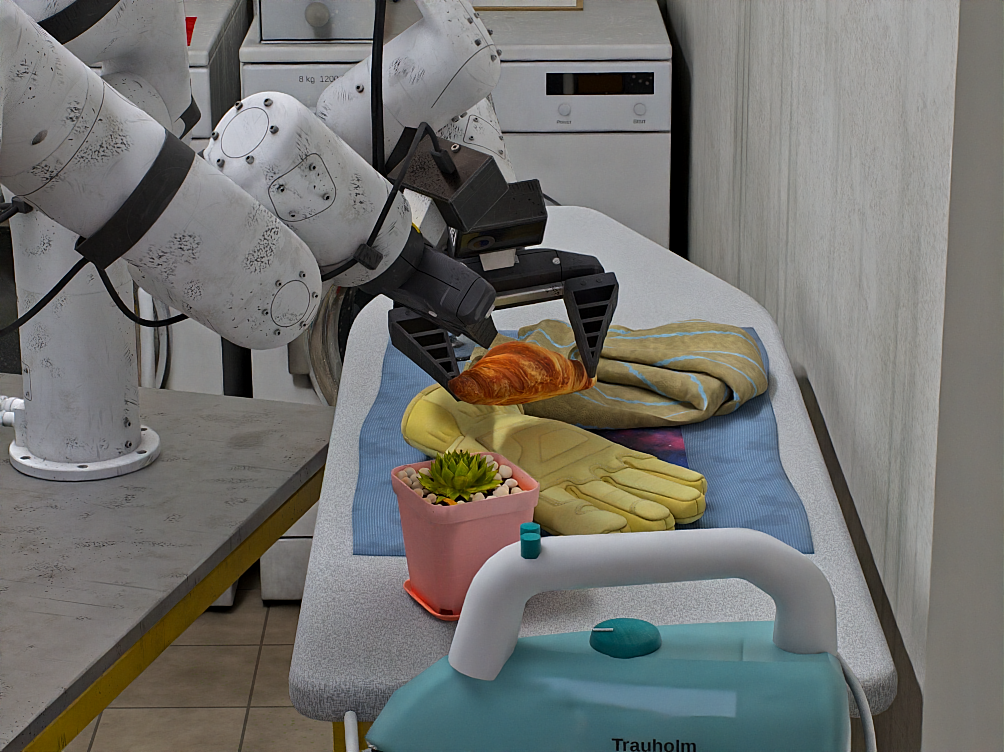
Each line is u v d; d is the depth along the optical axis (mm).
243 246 1502
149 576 1901
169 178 1475
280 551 3767
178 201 1478
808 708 1439
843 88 2004
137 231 1474
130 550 1949
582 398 1965
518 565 1448
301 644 1616
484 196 1697
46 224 2032
